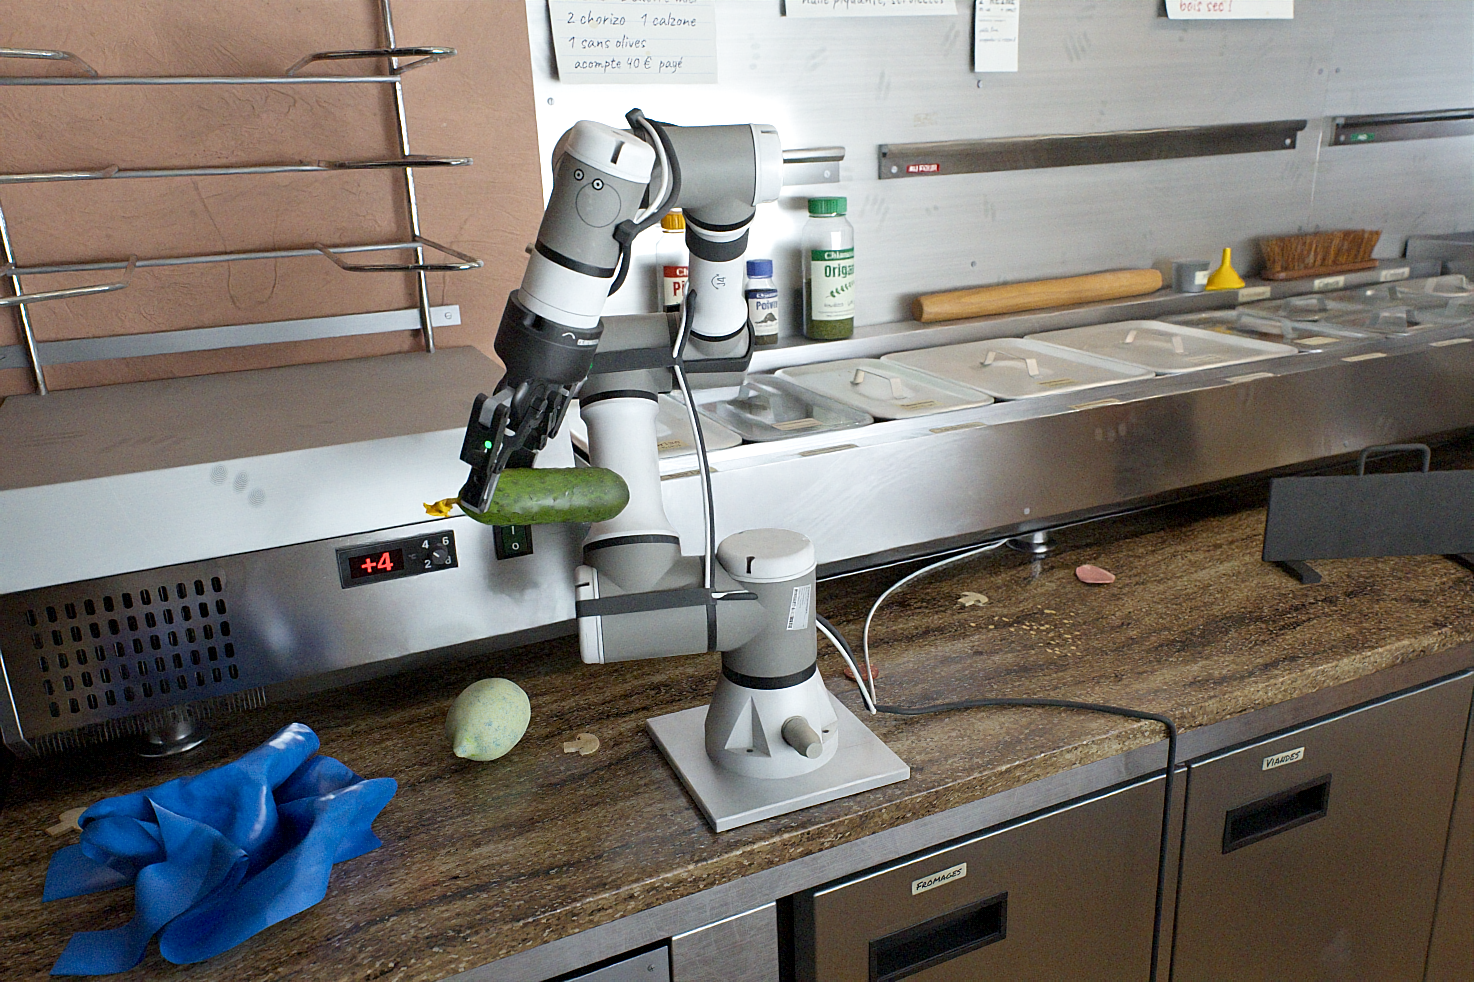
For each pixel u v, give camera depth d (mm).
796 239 1738
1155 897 1258
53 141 1310
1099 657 1268
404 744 1143
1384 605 1373
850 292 1705
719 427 1354
